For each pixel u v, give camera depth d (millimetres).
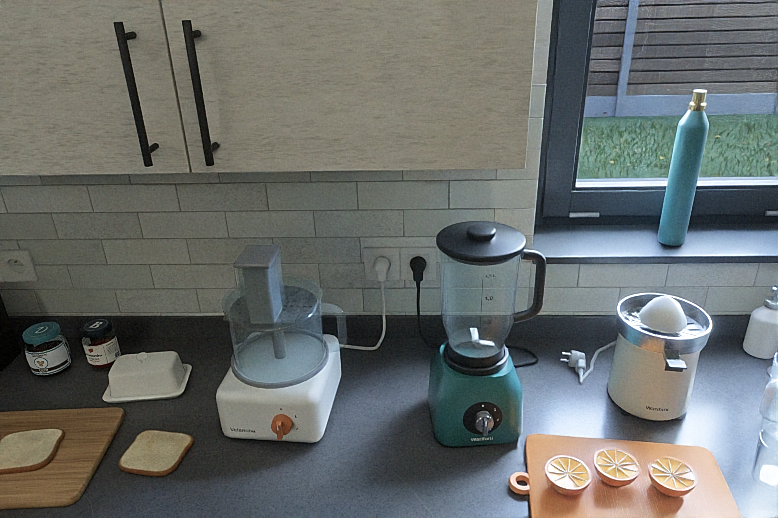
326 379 1142
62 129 908
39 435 1137
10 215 1358
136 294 1438
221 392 1096
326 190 1302
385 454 1109
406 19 821
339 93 869
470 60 842
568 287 1388
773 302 1294
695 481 965
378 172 1280
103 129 906
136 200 1330
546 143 1410
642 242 1394
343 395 1265
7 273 1418
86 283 1430
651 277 1366
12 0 829
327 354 1170
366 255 1361
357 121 886
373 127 889
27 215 1356
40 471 1070
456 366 1081
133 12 830
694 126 1244
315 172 1285
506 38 827
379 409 1222
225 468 1088
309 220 1335
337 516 986
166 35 848
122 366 1270
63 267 1413
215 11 826
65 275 1422
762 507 981
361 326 1443
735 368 1314
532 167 1262
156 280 1419
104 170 935
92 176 1309
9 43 855
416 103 871
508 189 1286
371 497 1020
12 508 1014
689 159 1274
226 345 1444
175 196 1322
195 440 1155
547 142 1409
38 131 911
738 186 1428
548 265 1362
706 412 1189
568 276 1373
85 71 869
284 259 1381
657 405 1139
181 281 1418
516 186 1282
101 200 1333
